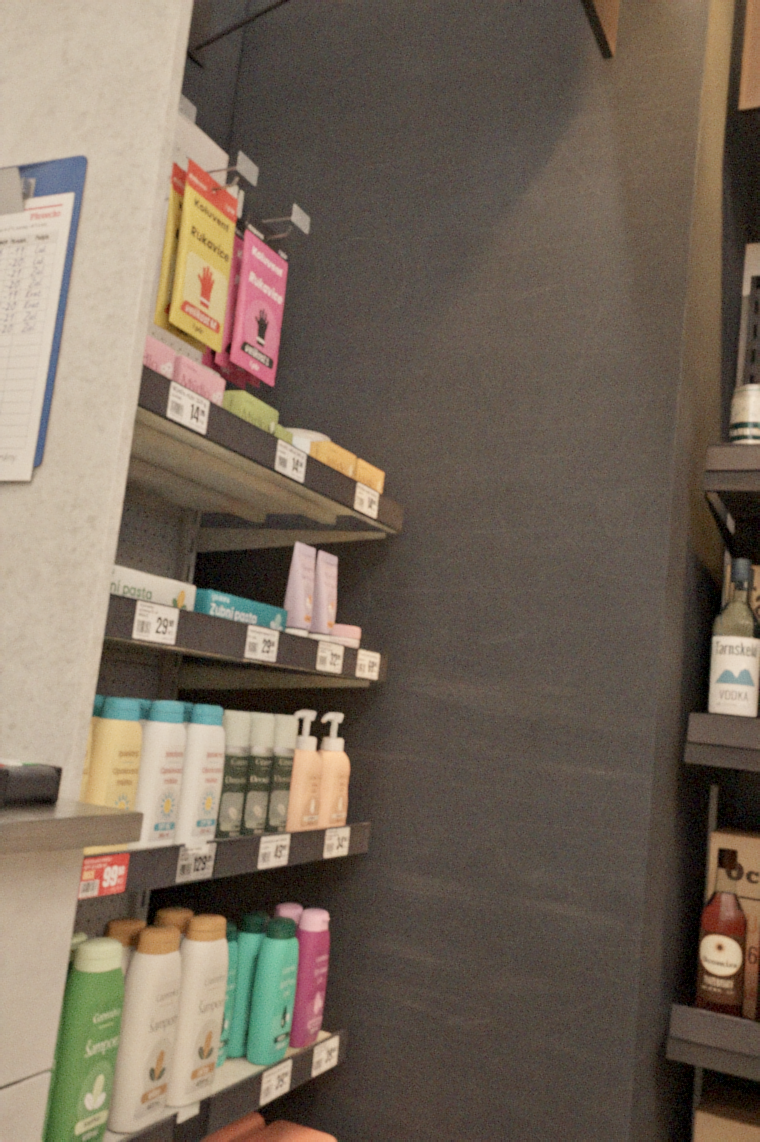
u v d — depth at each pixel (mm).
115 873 1083
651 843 1497
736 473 1628
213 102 1974
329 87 1940
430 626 1672
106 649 1674
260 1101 1360
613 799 1505
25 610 1008
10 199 1097
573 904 1504
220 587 1856
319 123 1936
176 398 1144
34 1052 846
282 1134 1510
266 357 1741
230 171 2007
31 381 1047
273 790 1426
